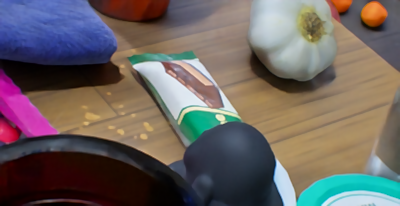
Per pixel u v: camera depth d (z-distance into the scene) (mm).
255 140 286
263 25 431
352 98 452
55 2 427
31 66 420
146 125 403
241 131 287
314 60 438
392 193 275
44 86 410
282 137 417
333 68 469
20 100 383
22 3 419
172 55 435
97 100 410
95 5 465
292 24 432
